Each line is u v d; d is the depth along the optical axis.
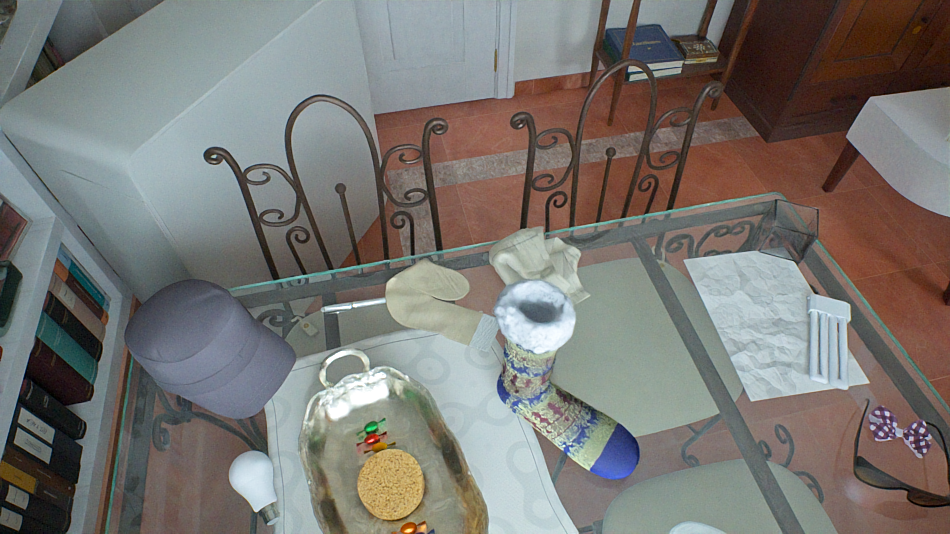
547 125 2.536
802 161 2.390
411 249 1.314
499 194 2.273
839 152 2.425
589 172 2.350
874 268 2.041
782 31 2.270
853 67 2.259
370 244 2.115
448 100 2.608
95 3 1.969
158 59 1.306
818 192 2.278
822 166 2.371
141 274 1.518
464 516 0.785
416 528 0.781
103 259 1.735
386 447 0.840
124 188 1.170
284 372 0.942
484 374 0.955
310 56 1.506
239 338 0.904
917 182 1.842
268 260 1.246
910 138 1.828
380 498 0.779
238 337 0.902
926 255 2.078
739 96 2.581
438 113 2.591
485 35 2.399
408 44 2.355
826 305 1.014
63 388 1.520
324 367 0.832
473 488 0.774
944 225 2.168
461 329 1.006
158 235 1.268
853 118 2.467
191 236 1.326
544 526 0.808
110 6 1.988
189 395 0.900
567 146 2.450
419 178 2.330
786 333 1.002
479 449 0.877
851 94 2.368
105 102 1.207
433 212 1.241
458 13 2.308
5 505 1.203
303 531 0.805
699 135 2.493
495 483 0.845
